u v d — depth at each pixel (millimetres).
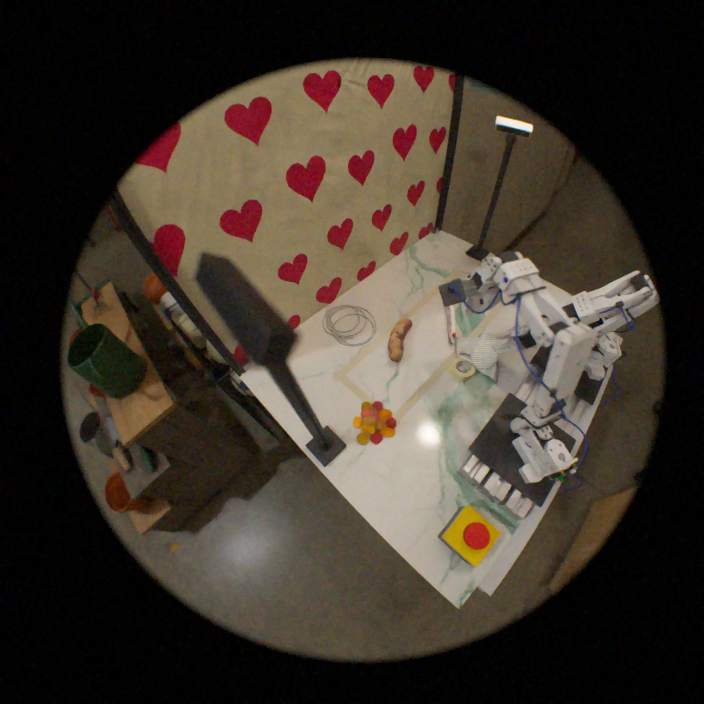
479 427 543
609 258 2242
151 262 355
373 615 999
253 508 1265
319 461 511
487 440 482
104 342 662
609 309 396
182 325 1315
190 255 411
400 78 459
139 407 759
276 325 166
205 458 1072
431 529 446
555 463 382
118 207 280
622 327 1775
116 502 926
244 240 467
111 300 1063
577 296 442
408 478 496
